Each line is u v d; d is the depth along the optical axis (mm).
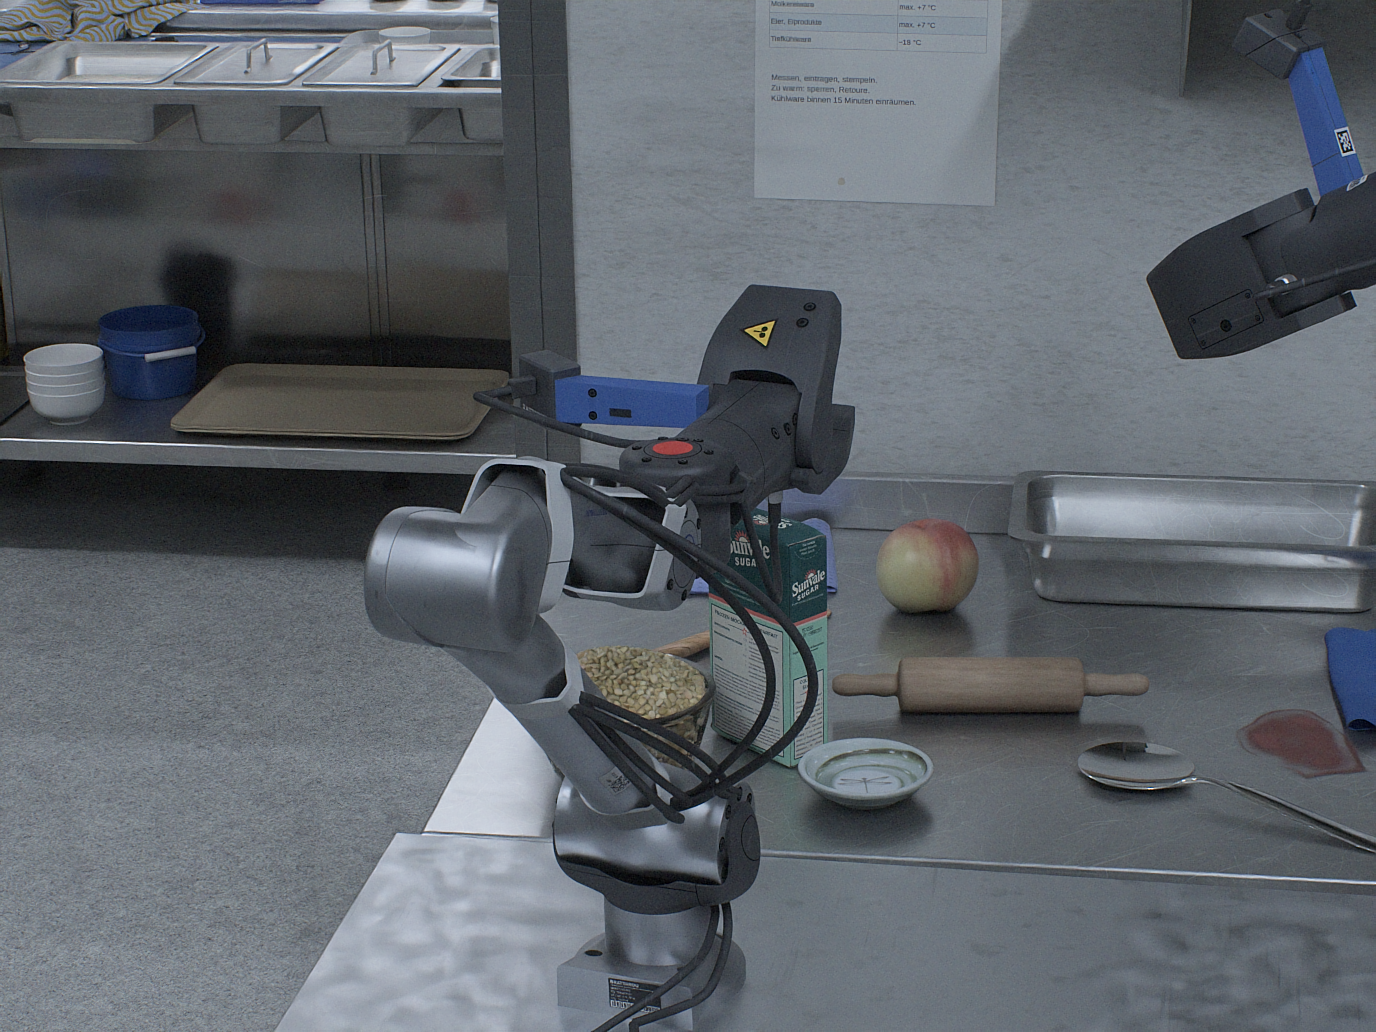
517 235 2548
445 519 1407
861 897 1846
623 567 1579
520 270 2559
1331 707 2175
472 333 5216
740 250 2529
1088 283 2492
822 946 1786
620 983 1699
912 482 2538
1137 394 2520
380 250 5188
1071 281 2494
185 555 5047
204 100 4260
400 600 1396
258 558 5027
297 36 5020
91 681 4519
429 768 4190
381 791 4119
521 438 2614
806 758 2051
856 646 2305
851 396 2559
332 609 4792
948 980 1742
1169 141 2440
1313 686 2213
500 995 1735
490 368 5234
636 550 1577
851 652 2294
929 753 2109
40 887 3854
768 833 1989
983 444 2556
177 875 3880
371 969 1768
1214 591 2356
